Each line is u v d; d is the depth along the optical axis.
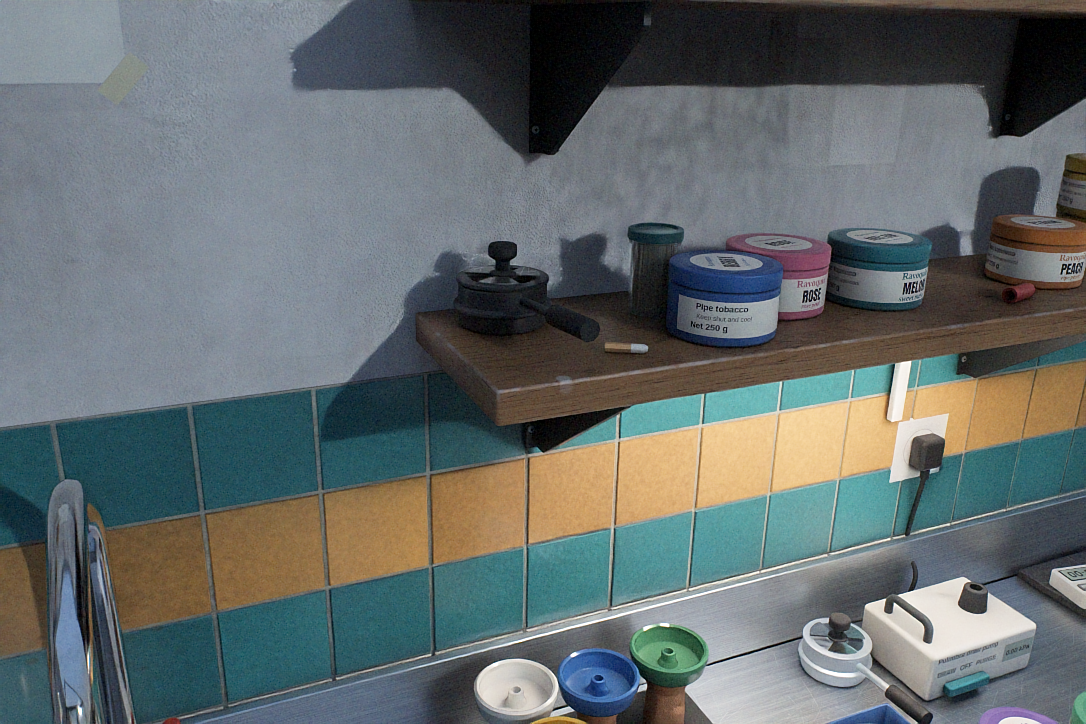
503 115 0.790
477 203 0.806
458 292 0.763
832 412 1.052
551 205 0.835
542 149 0.800
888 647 1.064
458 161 0.787
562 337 0.745
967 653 1.022
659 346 0.728
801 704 1.017
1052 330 0.849
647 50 0.825
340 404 0.808
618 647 1.012
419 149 0.770
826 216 0.966
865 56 0.922
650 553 1.008
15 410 0.708
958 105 0.990
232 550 0.811
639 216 0.875
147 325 0.727
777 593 1.088
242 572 0.821
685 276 0.724
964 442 1.162
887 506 1.141
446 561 0.907
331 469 0.824
